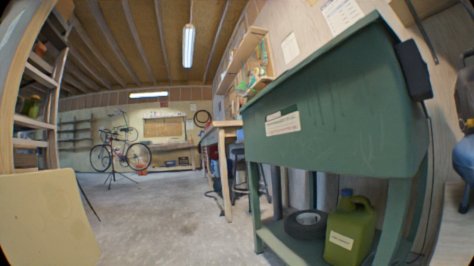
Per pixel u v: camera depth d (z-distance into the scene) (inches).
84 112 155.72
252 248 32.43
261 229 30.49
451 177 7.58
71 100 146.90
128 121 167.52
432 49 9.29
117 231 35.06
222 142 50.63
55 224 11.10
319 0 31.91
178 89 207.80
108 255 22.00
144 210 56.96
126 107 180.44
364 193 26.79
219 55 161.11
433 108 11.92
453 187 6.01
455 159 4.87
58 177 16.56
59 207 14.16
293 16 44.69
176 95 206.09
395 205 6.17
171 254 29.21
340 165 10.99
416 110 6.83
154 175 155.37
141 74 170.75
